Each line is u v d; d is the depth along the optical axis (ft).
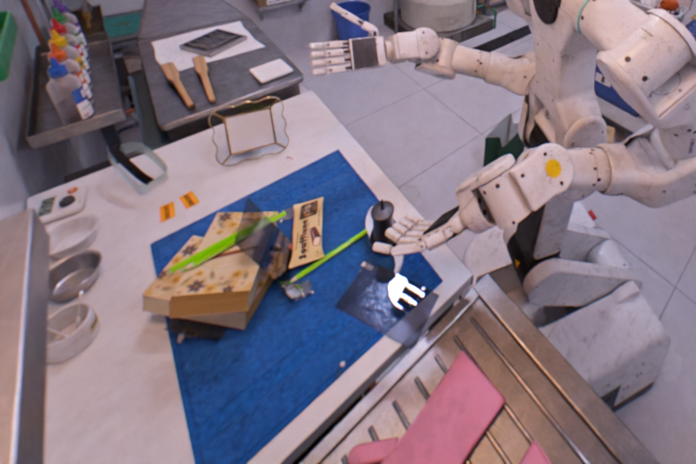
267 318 2.235
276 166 3.239
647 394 4.263
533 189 2.075
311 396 1.945
